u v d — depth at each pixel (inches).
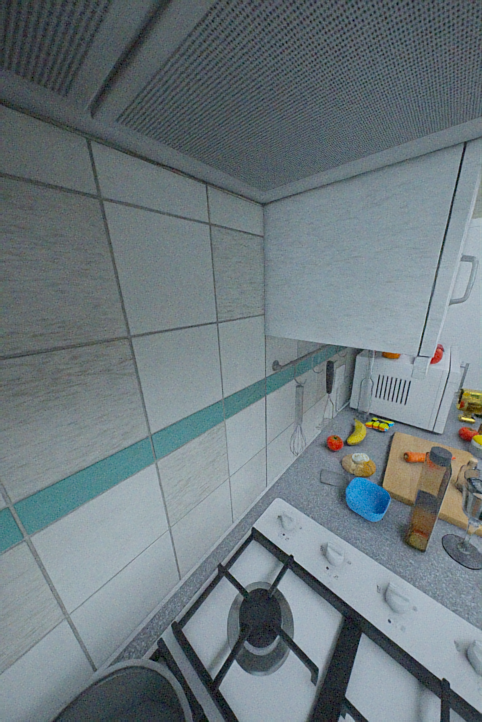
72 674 12.90
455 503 23.46
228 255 15.65
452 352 40.60
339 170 12.48
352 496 25.08
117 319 11.14
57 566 11.23
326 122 8.42
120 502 13.11
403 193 12.09
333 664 13.76
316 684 13.21
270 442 25.38
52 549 10.92
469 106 7.81
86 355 10.44
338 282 15.40
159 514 15.43
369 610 16.36
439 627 15.48
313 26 5.30
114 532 13.18
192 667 14.07
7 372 8.61
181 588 17.99
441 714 11.51
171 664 13.41
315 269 16.16
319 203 14.84
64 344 9.75
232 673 13.82
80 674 13.27
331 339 16.80
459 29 5.43
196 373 15.50
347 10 5.00
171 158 10.97
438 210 11.42
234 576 18.46
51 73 6.29
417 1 4.87
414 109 7.89
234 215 15.36
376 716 12.34
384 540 21.04
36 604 10.85
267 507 24.44
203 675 13.00
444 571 18.68
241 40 5.56
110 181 9.88
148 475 14.18
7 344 8.47
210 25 5.23
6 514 9.38
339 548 18.92
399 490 25.09
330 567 18.91
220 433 18.59
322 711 12.25
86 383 10.66
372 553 20.04
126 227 10.67
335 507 24.28
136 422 12.91
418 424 36.53
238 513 23.07
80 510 11.54
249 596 16.08
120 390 11.90
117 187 10.11
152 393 13.31
